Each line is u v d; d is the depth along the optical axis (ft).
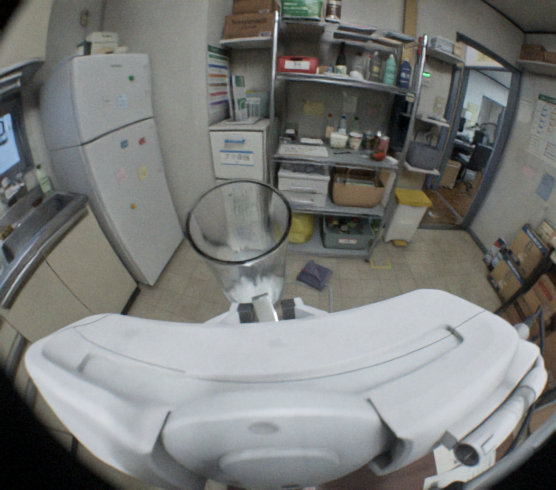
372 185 4.021
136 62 2.251
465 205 7.773
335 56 3.694
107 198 2.285
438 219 6.656
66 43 1.238
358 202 4.092
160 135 3.574
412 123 2.998
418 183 5.219
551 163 2.447
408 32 3.059
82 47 1.152
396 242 5.333
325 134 4.698
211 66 3.056
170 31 2.408
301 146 4.032
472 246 5.326
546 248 2.222
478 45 2.866
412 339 0.185
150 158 3.314
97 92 1.675
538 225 2.644
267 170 3.881
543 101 2.345
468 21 2.588
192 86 3.051
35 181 1.488
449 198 8.236
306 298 3.901
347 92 4.120
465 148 9.595
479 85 8.910
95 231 2.212
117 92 2.080
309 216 4.770
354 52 3.605
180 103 3.220
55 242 1.353
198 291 3.726
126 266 3.171
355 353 0.179
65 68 1.040
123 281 2.803
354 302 3.842
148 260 3.366
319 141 4.382
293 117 4.517
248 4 2.563
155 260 3.607
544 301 1.684
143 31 2.300
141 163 3.066
